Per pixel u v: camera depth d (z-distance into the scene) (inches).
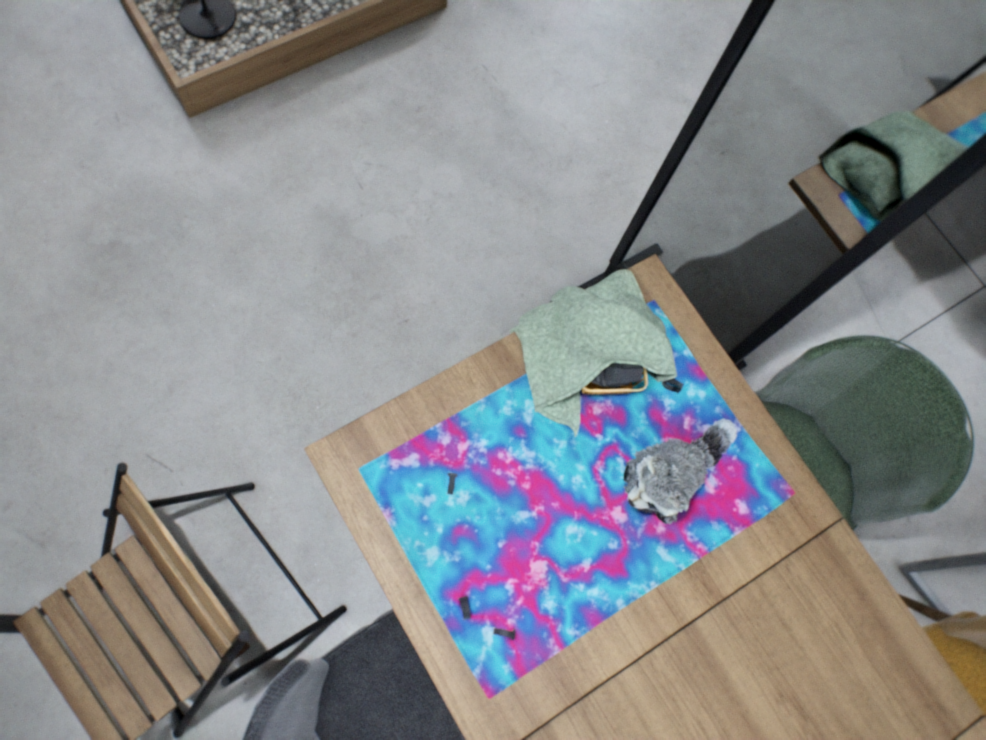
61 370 95.47
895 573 97.20
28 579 88.30
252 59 103.96
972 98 48.29
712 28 119.30
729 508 66.97
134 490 61.29
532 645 62.31
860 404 76.59
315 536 92.38
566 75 114.49
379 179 106.86
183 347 97.63
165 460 93.42
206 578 89.97
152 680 70.31
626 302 69.15
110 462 92.80
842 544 66.98
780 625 64.54
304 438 95.64
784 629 64.47
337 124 108.77
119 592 72.20
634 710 61.63
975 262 111.29
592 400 68.70
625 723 61.29
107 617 71.50
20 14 109.40
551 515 65.45
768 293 75.63
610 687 61.97
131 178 103.67
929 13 48.04
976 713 63.88
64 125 105.05
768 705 62.63
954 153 51.16
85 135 104.90
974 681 75.94
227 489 87.50
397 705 70.86
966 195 114.46
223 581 90.03
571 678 61.88
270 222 103.58
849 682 63.70
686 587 64.73
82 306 98.03
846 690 63.50
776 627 64.46
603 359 64.39
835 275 65.75
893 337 106.70
